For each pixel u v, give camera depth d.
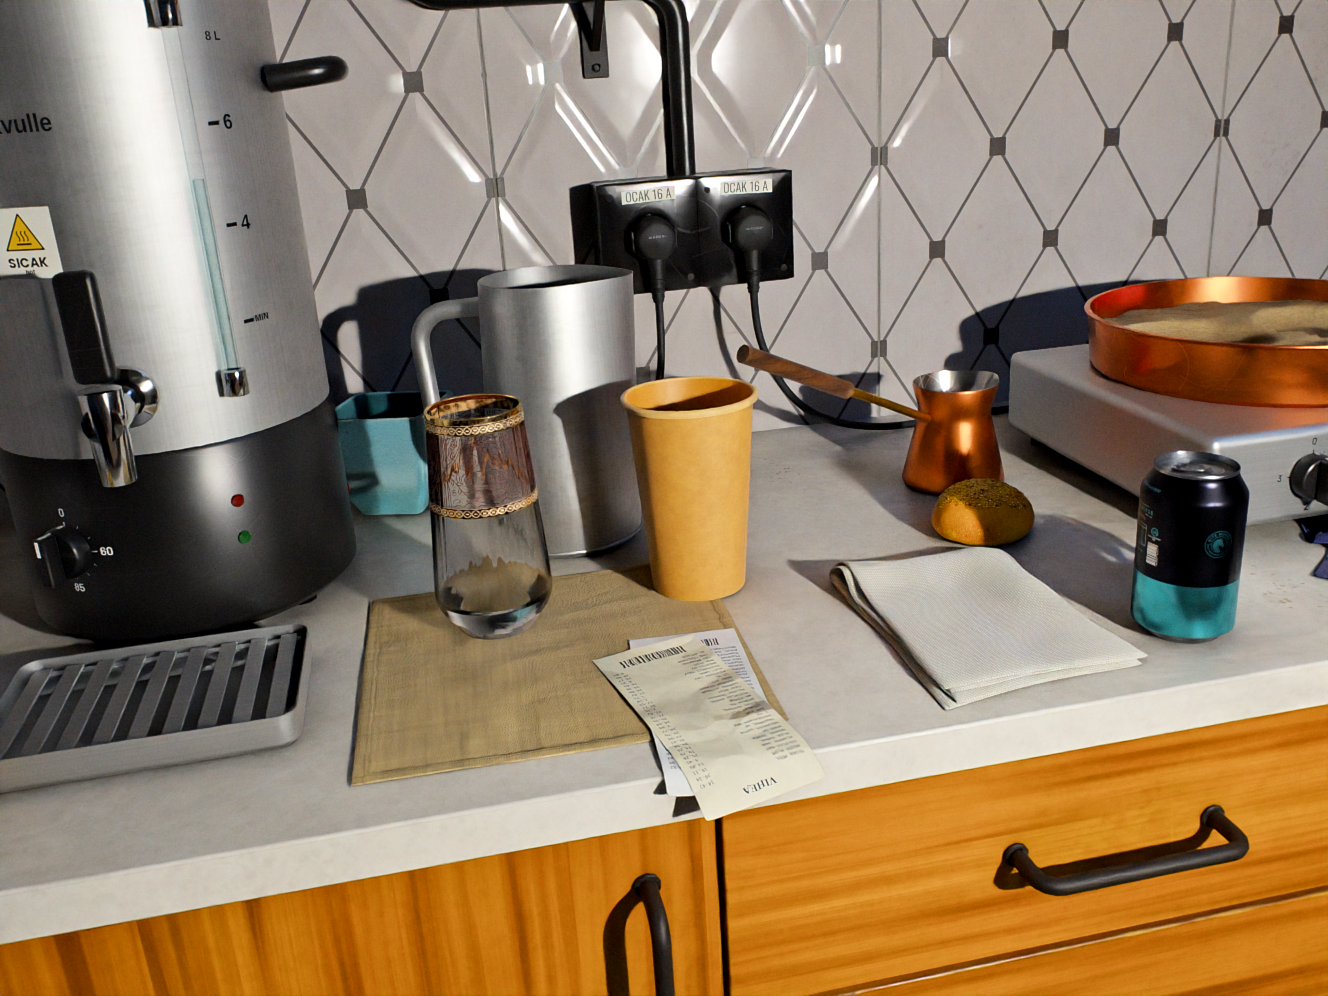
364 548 0.922
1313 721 0.709
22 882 0.553
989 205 1.125
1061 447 0.980
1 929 0.553
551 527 0.864
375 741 0.649
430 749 0.637
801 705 0.660
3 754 0.629
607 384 0.849
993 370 1.181
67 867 0.562
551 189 1.036
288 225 0.768
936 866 0.684
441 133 1.002
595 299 0.828
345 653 0.754
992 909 0.703
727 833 0.646
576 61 1.006
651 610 0.783
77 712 0.667
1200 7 1.106
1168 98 1.128
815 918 0.678
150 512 0.735
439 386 1.070
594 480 0.859
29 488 0.743
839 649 0.719
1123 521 0.880
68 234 0.678
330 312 1.030
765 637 0.740
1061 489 0.949
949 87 1.081
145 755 0.631
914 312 1.144
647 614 0.778
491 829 0.591
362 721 0.670
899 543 0.867
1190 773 0.702
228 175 0.713
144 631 0.760
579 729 0.648
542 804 0.593
